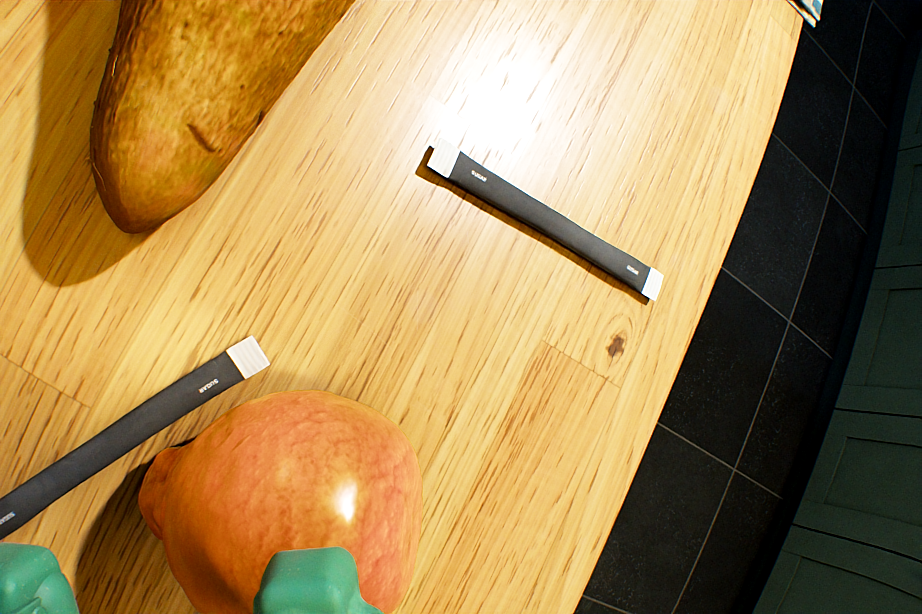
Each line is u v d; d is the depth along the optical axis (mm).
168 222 189
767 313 1483
